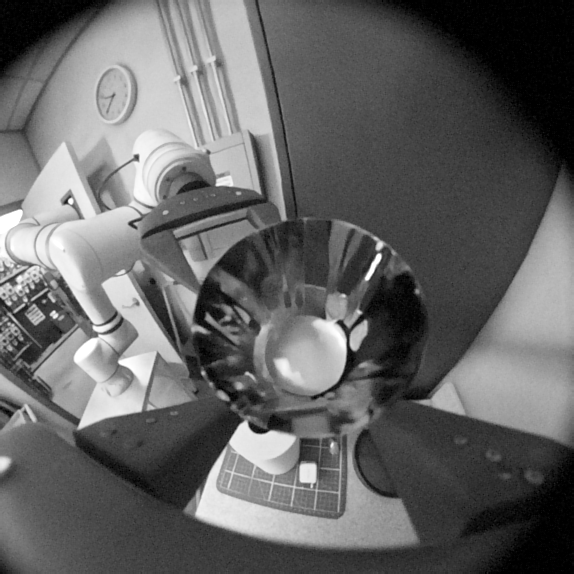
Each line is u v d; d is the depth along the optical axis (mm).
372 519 221
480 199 118
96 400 788
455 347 262
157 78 442
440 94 72
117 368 796
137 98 507
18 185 686
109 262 213
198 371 1523
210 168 194
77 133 623
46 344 3071
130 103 507
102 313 687
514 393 142
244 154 598
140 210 248
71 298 2265
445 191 133
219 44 336
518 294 144
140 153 192
